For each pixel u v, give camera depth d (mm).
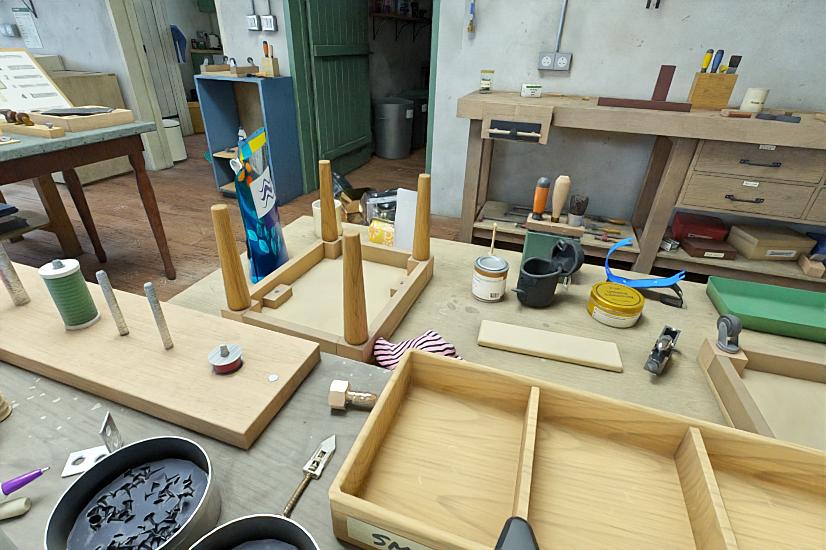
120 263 2260
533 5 2265
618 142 2435
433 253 1120
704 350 743
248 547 215
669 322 871
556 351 753
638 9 2126
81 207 2088
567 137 2513
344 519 218
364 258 1045
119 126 1693
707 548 216
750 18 2004
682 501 251
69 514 223
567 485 258
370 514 207
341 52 3328
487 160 2609
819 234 2179
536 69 2401
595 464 272
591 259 2481
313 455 274
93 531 219
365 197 1754
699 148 1869
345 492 226
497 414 306
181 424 293
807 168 1773
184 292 914
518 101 2040
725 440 261
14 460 268
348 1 3321
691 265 2147
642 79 2257
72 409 305
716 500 220
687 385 709
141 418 300
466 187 2331
